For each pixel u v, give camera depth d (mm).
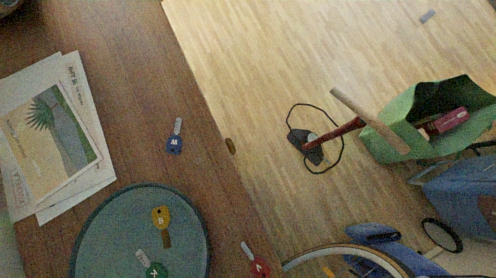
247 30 1290
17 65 319
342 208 1082
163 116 304
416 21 1307
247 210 279
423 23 1297
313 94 1208
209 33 1284
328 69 1240
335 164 1116
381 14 1317
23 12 337
